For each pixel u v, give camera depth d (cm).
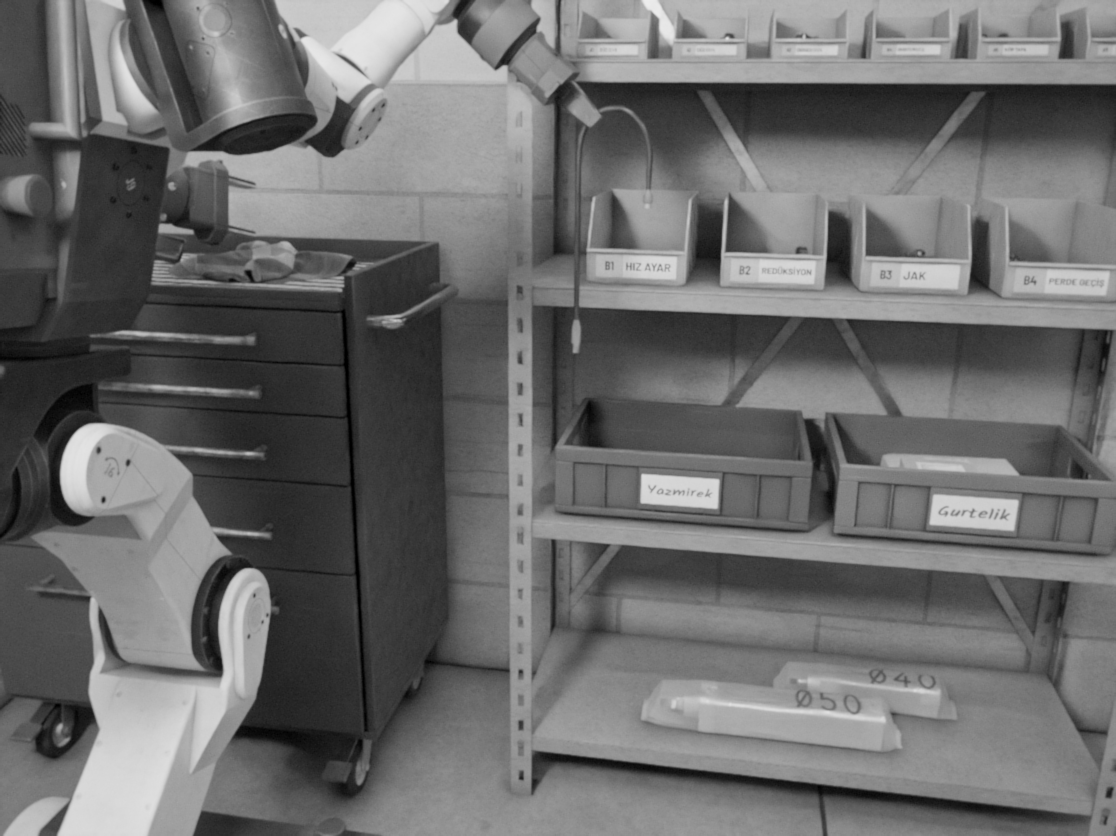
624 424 184.8
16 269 78.3
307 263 164.1
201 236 146.7
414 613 182.9
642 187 180.1
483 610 210.6
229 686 118.4
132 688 119.2
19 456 84.6
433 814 169.2
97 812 111.3
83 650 169.3
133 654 119.3
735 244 169.4
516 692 168.8
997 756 166.7
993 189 169.9
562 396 193.3
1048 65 128.5
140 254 92.6
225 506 156.3
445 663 216.0
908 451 176.9
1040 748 168.9
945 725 175.1
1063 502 146.9
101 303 89.0
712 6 169.5
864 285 144.9
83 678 171.0
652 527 157.3
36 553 165.3
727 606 200.5
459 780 178.0
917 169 170.7
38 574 166.5
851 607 195.8
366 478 154.2
